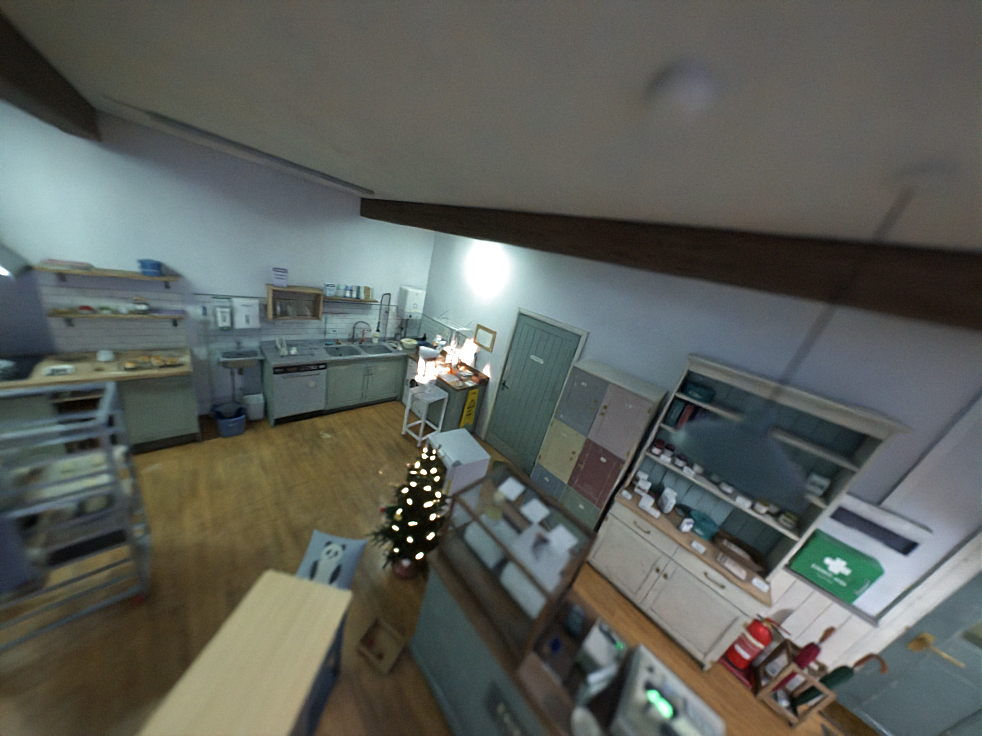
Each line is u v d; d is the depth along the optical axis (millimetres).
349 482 3096
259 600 1349
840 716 2073
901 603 1832
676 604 2295
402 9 530
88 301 2582
